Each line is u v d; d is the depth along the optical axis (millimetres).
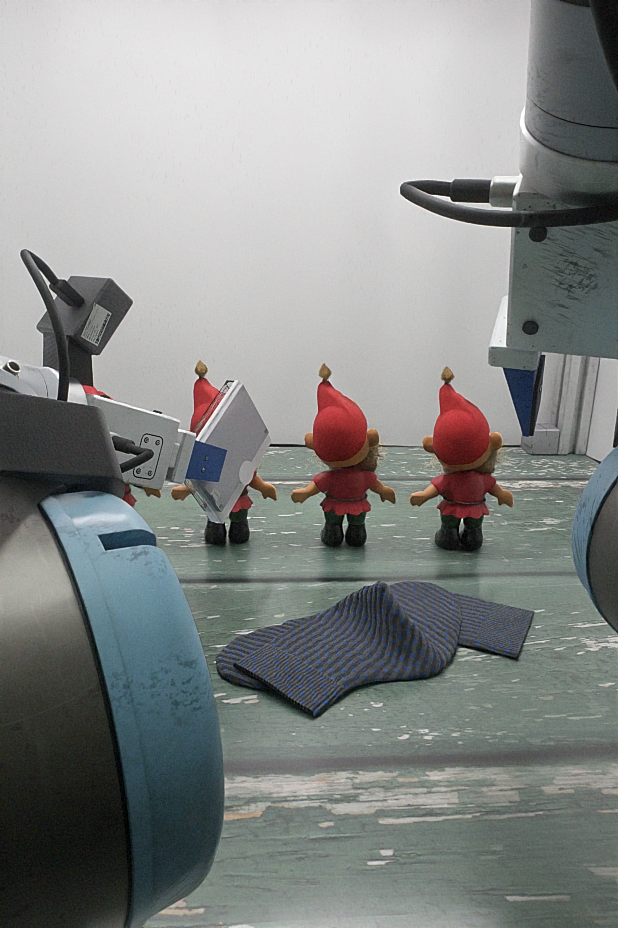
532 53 211
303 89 863
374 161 896
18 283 904
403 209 917
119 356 936
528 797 370
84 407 155
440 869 326
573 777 385
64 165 867
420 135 890
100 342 421
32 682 111
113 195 878
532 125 224
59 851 109
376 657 478
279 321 950
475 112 890
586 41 190
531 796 371
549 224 225
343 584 595
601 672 480
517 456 969
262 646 491
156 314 922
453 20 854
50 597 119
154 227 892
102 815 112
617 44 164
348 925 298
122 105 849
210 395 630
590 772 389
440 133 889
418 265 935
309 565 628
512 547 676
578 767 392
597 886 319
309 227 910
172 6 827
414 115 884
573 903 311
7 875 105
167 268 908
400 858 331
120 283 908
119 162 867
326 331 947
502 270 953
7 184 870
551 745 409
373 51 859
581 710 440
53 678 112
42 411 144
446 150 896
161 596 127
